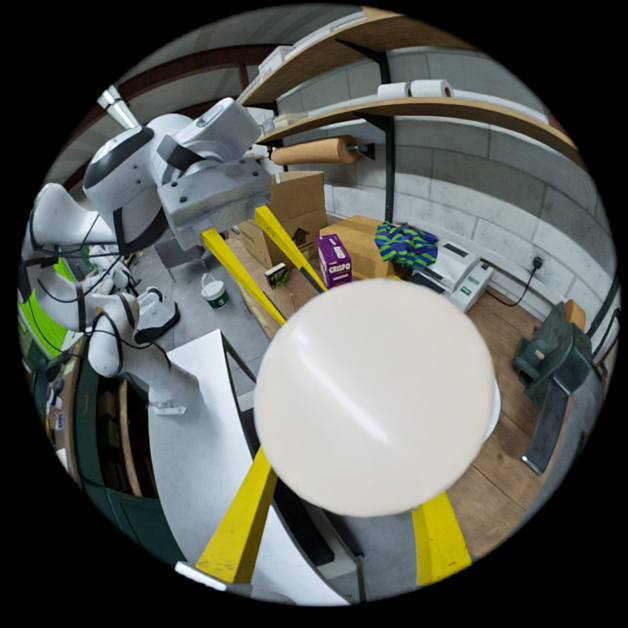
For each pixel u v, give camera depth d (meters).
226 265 0.141
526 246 0.428
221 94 2.081
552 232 0.312
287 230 0.724
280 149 1.078
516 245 0.463
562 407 0.164
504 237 0.493
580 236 0.204
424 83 0.271
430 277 0.576
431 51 0.203
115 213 0.139
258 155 1.716
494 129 0.300
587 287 0.224
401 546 0.465
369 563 0.407
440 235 0.710
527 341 0.351
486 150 0.378
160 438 0.427
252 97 0.803
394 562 0.374
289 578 0.137
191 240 0.152
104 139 1.103
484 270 0.507
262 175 0.154
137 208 0.163
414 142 0.581
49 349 0.605
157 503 0.457
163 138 0.117
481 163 0.424
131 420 1.011
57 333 0.806
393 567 0.341
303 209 0.714
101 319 0.289
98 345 0.244
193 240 0.154
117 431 0.645
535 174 0.272
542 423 0.173
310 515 0.592
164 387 0.448
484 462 0.243
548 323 0.367
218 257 0.142
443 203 0.646
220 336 0.734
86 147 0.805
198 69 0.753
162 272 3.109
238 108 0.120
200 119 0.117
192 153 0.125
